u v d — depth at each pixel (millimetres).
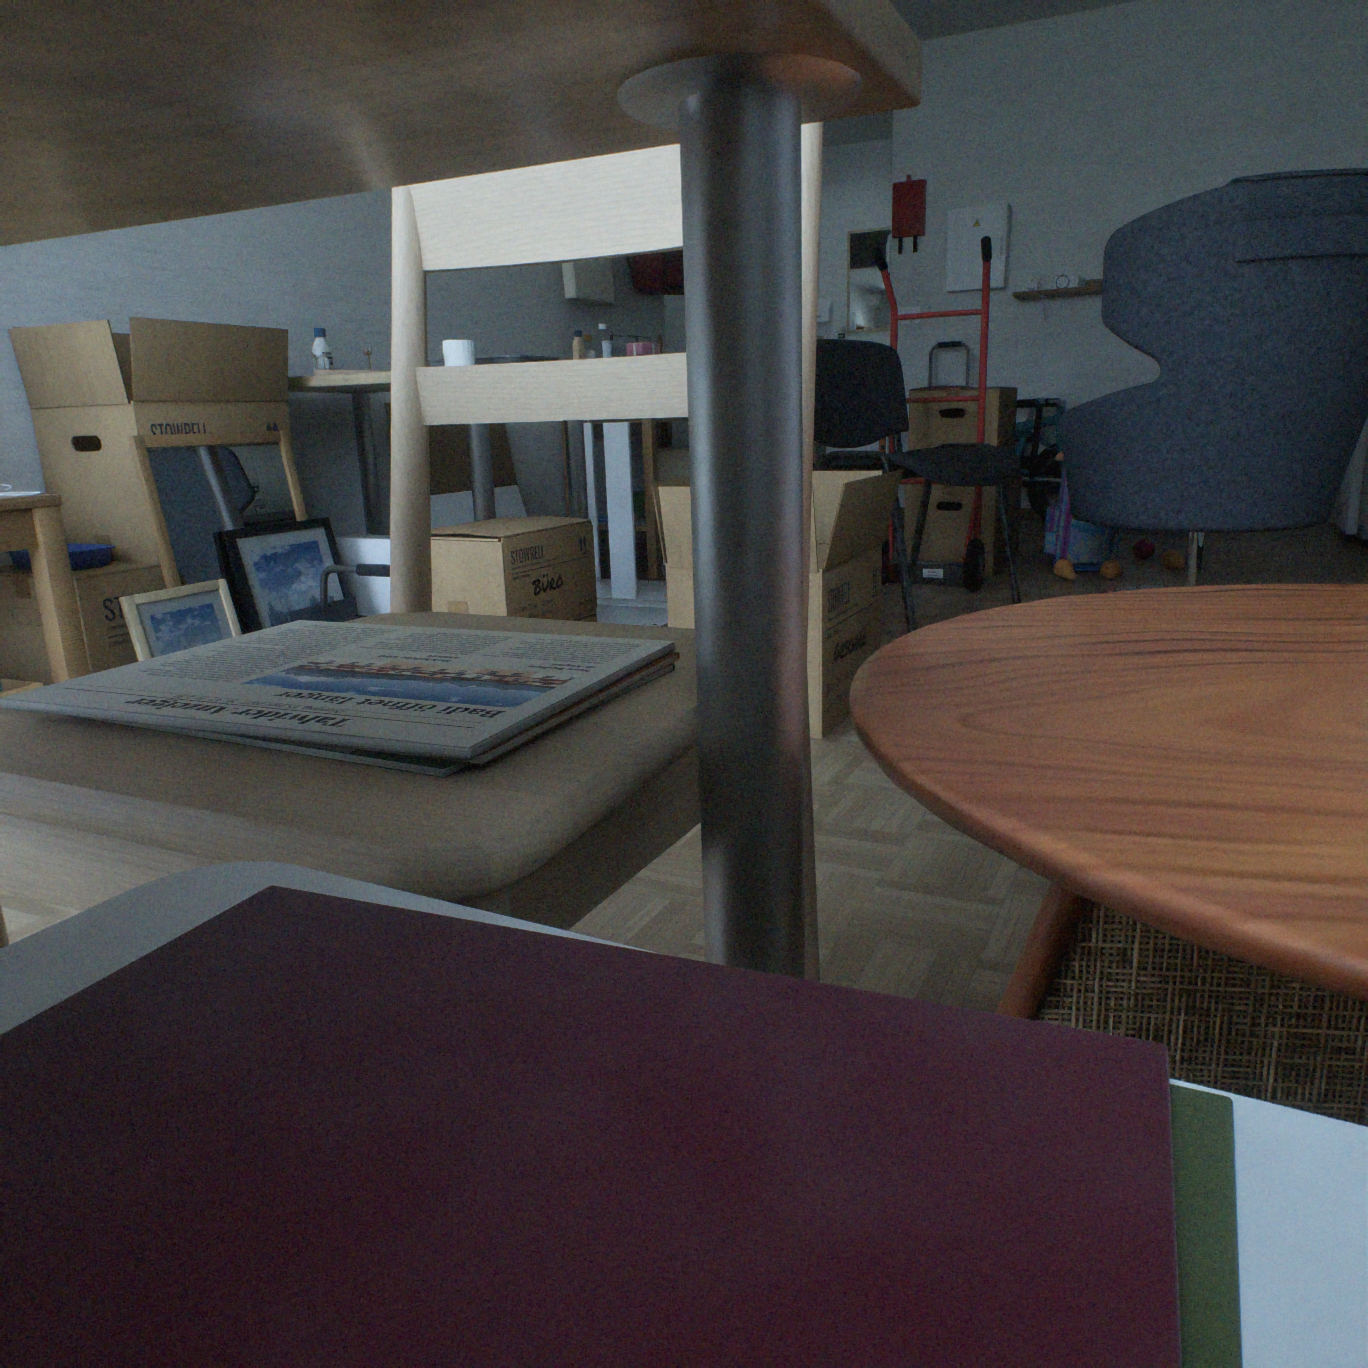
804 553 720
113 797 454
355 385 2487
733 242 416
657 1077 237
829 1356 166
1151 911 409
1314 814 477
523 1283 181
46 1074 246
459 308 3488
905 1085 231
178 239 2534
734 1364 165
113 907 345
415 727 485
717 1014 261
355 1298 180
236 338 2265
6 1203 205
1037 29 5170
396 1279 183
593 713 554
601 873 511
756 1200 199
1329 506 2914
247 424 2341
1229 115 4921
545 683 558
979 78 5329
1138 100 5060
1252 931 379
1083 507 3132
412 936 306
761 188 412
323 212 2932
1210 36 4882
